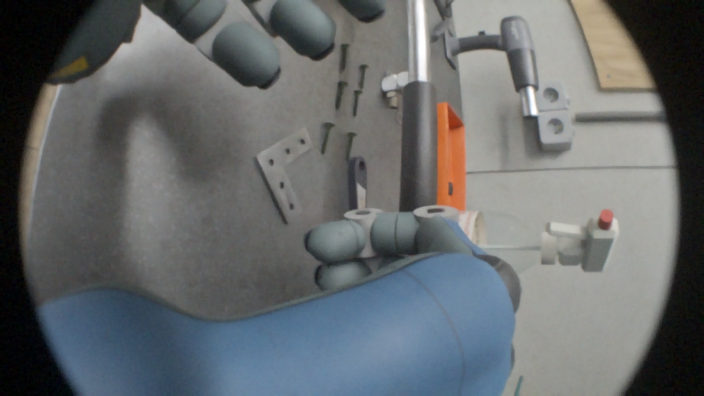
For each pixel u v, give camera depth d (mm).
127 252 142
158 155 158
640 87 421
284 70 239
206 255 185
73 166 114
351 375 57
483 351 73
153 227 156
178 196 170
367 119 340
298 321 64
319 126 275
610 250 213
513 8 646
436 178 203
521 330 573
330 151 288
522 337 568
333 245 164
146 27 140
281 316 66
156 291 155
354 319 66
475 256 102
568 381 477
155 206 157
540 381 518
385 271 85
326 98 283
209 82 184
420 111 202
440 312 70
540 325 548
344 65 301
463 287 77
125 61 133
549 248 256
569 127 514
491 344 75
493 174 663
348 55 312
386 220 172
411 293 73
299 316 66
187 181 175
